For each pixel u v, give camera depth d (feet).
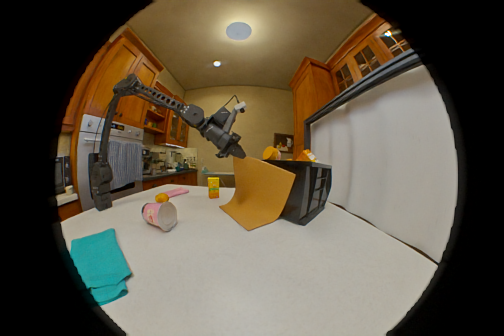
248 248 0.748
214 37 2.632
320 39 2.268
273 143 8.211
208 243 0.749
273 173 1.187
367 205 1.023
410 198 0.393
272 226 1.088
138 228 0.644
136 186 2.460
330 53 2.944
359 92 0.864
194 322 0.165
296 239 0.856
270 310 0.282
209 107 7.494
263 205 1.339
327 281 0.394
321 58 3.568
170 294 0.258
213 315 0.229
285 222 1.171
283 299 0.339
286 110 7.966
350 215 1.204
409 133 0.363
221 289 0.385
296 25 1.838
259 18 1.693
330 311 0.206
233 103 7.611
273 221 1.171
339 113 1.519
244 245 0.780
